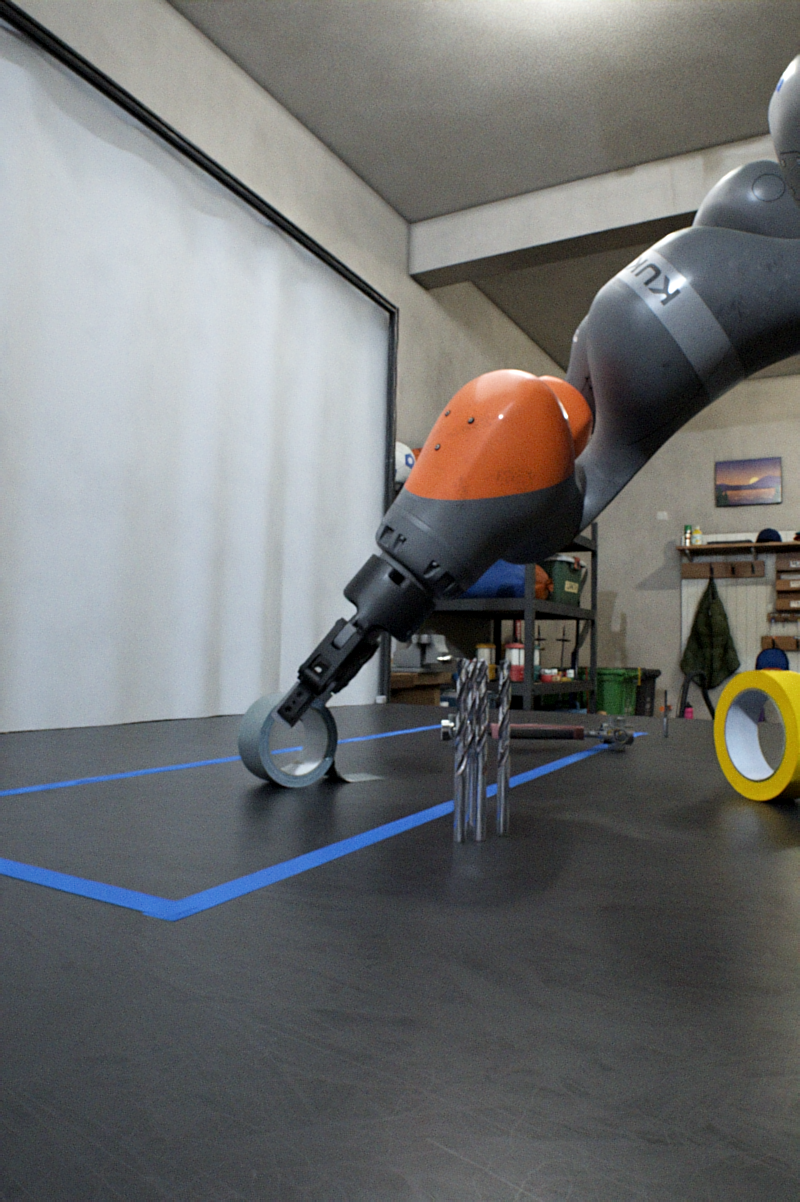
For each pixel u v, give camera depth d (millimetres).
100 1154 183
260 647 1579
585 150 3338
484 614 4633
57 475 1178
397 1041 246
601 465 745
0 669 1090
